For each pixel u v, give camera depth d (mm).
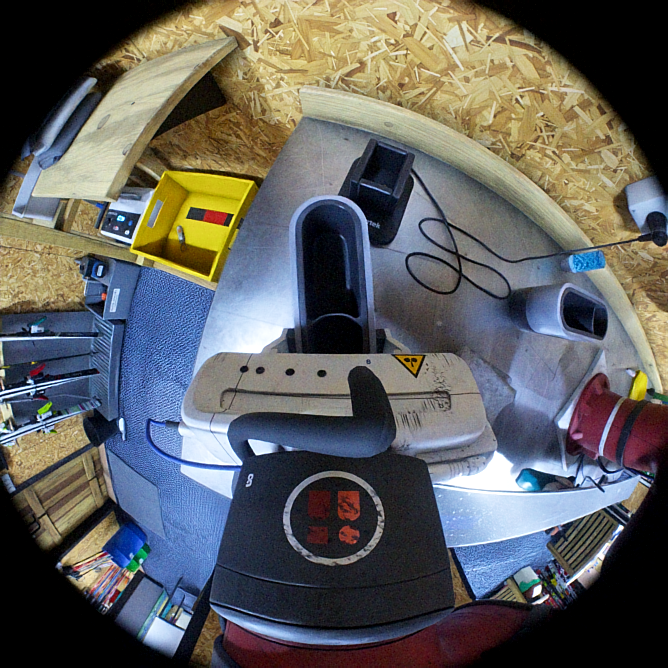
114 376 1181
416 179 265
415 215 271
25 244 367
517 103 113
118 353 1188
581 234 204
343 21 86
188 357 1223
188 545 1429
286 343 192
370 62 148
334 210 187
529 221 264
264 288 284
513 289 276
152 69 106
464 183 263
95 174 126
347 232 218
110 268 935
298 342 188
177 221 659
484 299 279
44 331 601
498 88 109
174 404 1260
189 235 663
